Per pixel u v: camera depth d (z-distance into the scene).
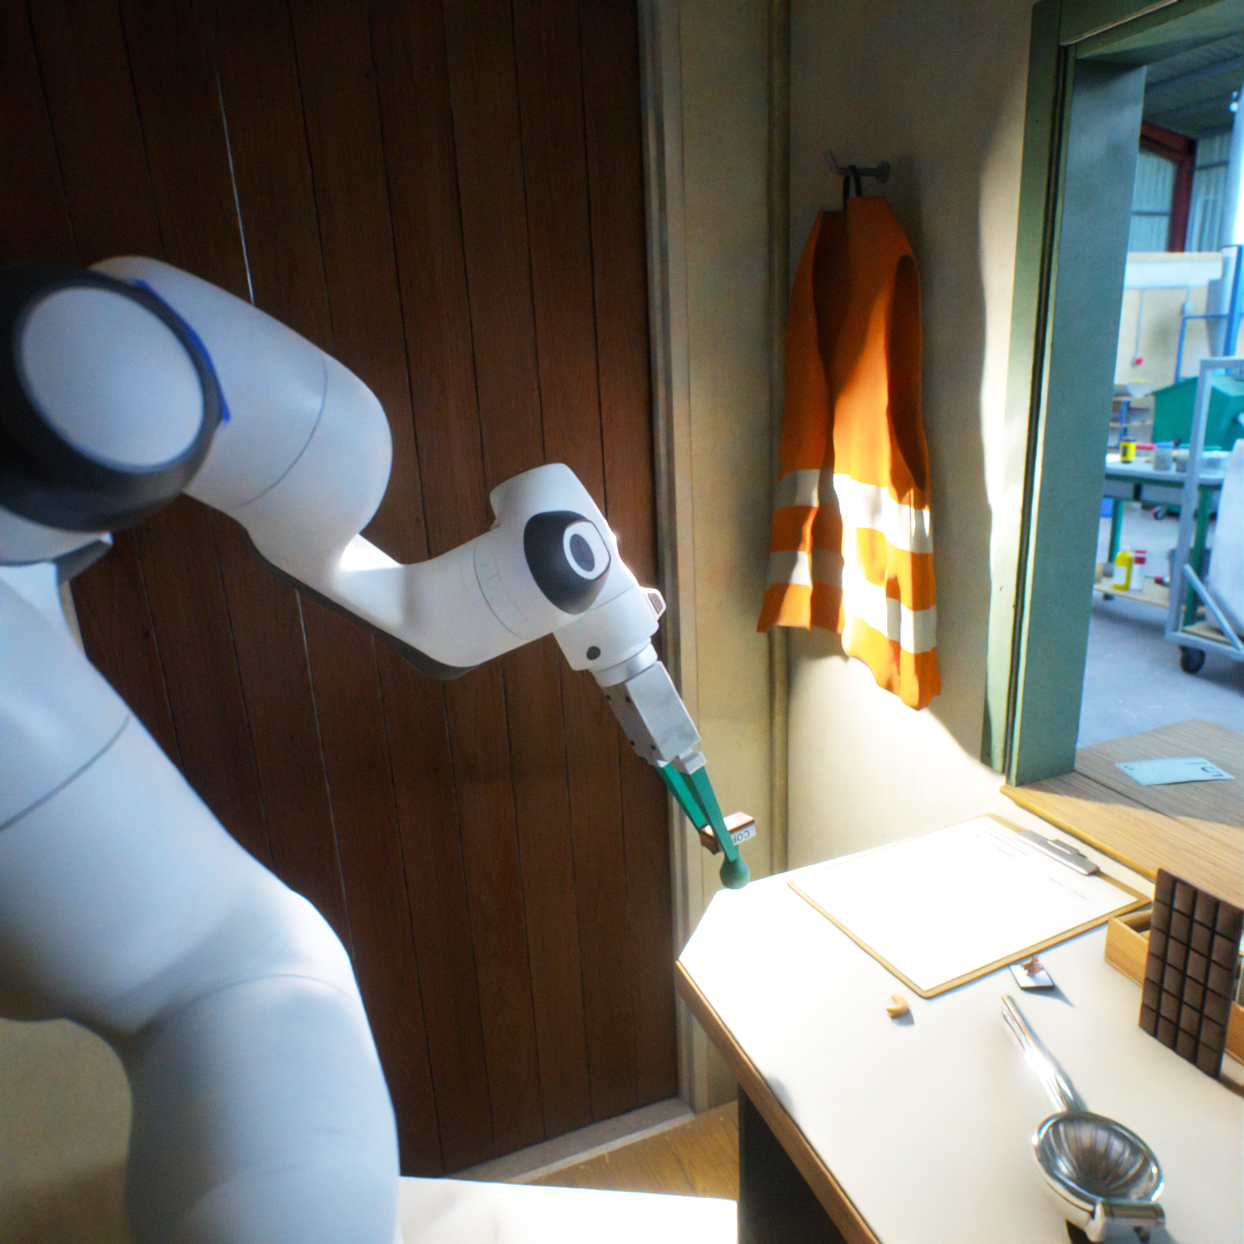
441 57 1.249
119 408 0.326
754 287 1.444
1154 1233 0.567
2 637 0.336
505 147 1.309
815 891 1.001
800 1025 0.809
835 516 1.364
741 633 1.596
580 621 0.771
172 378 0.346
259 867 0.445
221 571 1.308
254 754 1.389
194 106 1.158
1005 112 0.995
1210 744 1.230
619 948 1.737
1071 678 1.124
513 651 1.506
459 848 1.558
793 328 1.316
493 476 1.421
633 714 0.806
